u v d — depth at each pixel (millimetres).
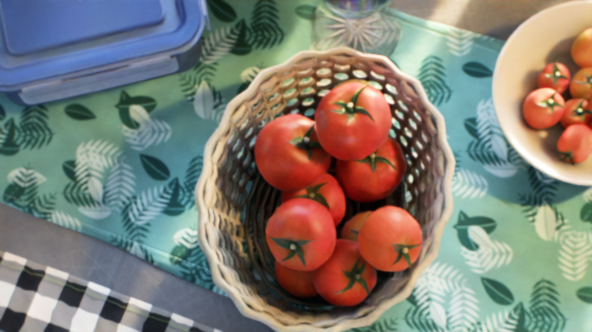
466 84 937
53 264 921
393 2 953
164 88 945
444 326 900
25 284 918
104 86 906
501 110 889
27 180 934
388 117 810
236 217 905
